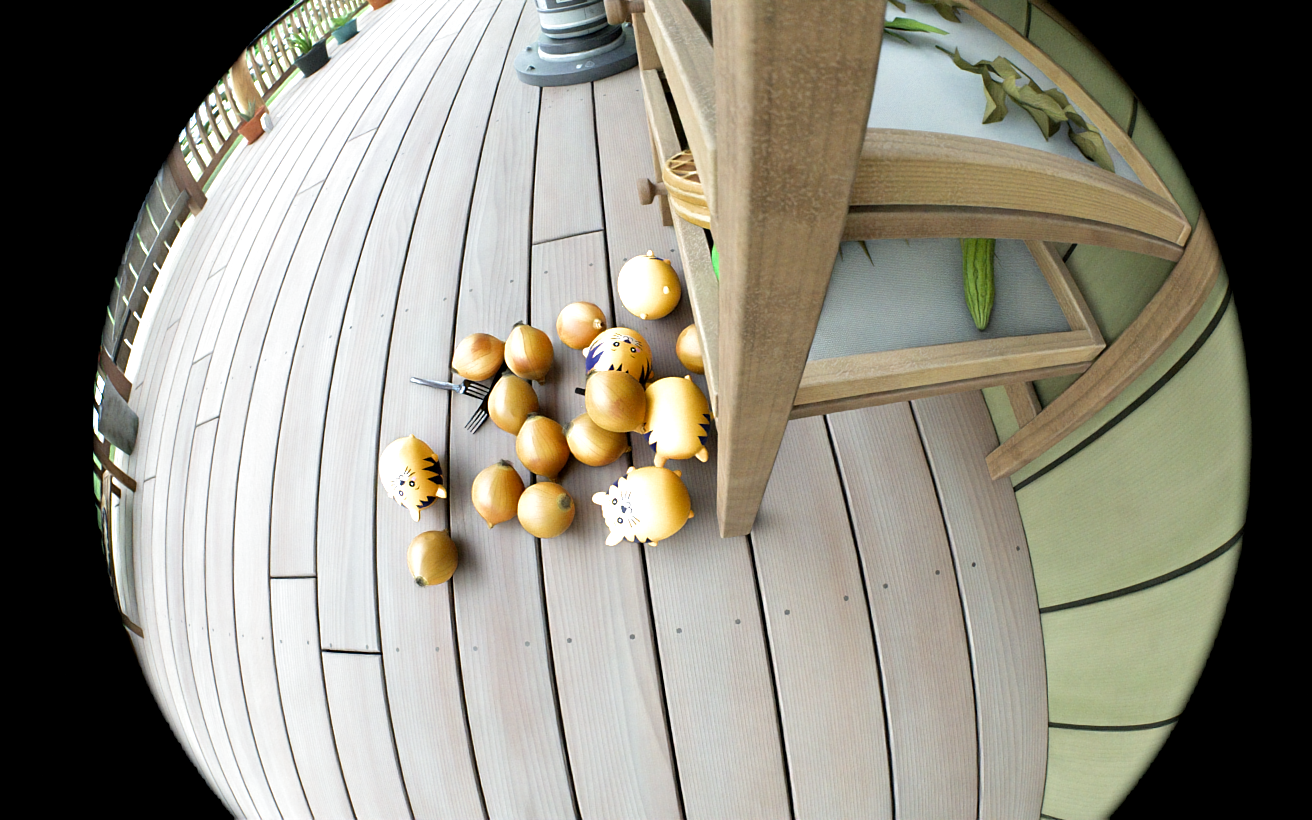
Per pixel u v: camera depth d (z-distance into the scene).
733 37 0.100
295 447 0.788
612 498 0.627
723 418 0.354
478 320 0.844
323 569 0.699
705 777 0.563
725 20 0.102
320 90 1.576
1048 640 0.564
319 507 0.740
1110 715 0.365
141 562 0.723
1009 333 0.419
